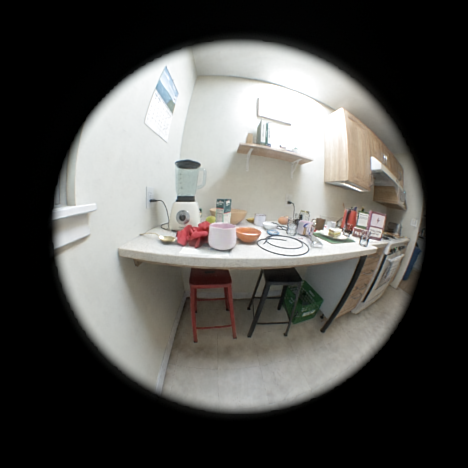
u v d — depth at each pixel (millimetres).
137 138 352
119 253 336
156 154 544
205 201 1006
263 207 1074
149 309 497
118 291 305
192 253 387
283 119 868
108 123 178
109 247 292
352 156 726
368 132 663
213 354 625
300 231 686
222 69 602
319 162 1022
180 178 556
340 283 791
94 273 209
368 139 684
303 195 1088
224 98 778
